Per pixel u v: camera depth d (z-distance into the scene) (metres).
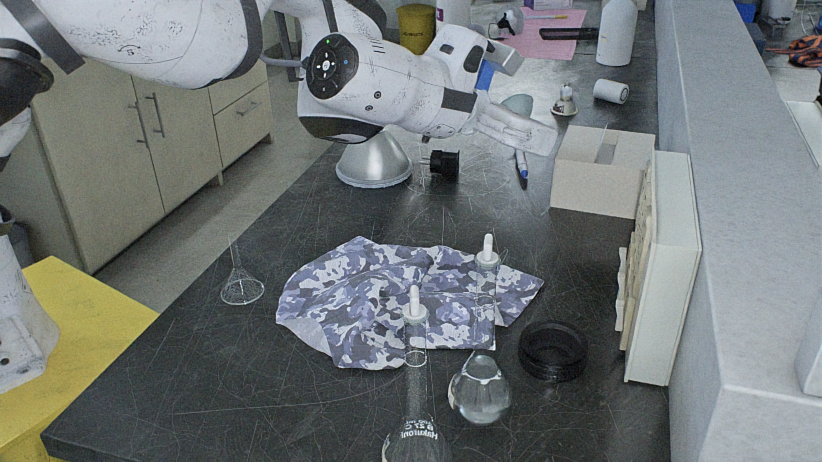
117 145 2.198
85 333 0.925
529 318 0.711
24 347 0.852
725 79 0.894
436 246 0.796
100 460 0.573
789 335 0.440
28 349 0.857
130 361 0.662
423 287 0.759
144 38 0.508
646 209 0.600
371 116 0.696
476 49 0.731
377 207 0.929
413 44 4.393
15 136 0.768
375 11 0.760
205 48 0.548
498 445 0.564
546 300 0.738
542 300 0.738
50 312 0.967
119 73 2.160
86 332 0.926
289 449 0.564
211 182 2.874
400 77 0.677
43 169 1.950
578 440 0.567
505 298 0.738
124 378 0.641
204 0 0.536
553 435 0.572
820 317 0.381
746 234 0.551
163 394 0.622
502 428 0.580
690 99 0.830
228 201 2.754
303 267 0.797
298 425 0.587
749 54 0.991
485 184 0.984
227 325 0.709
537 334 0.663
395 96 0.681
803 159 0.674
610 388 0.620
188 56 0.543
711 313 0.466
